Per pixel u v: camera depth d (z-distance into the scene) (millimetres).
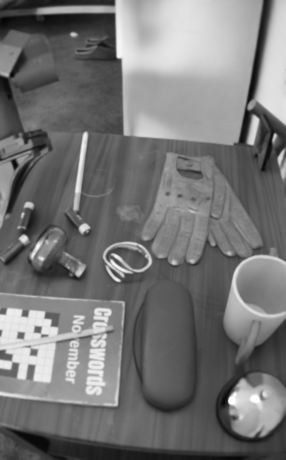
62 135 718
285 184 711
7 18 2842
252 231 566
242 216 584
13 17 2847
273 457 540
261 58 942
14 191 526
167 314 444
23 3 3100
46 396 408
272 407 361
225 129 1111
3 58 428
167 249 545
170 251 545
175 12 856
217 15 846
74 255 545
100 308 483
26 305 483
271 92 839
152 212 590
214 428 392
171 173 627
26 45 439
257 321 389
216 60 945
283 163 731
